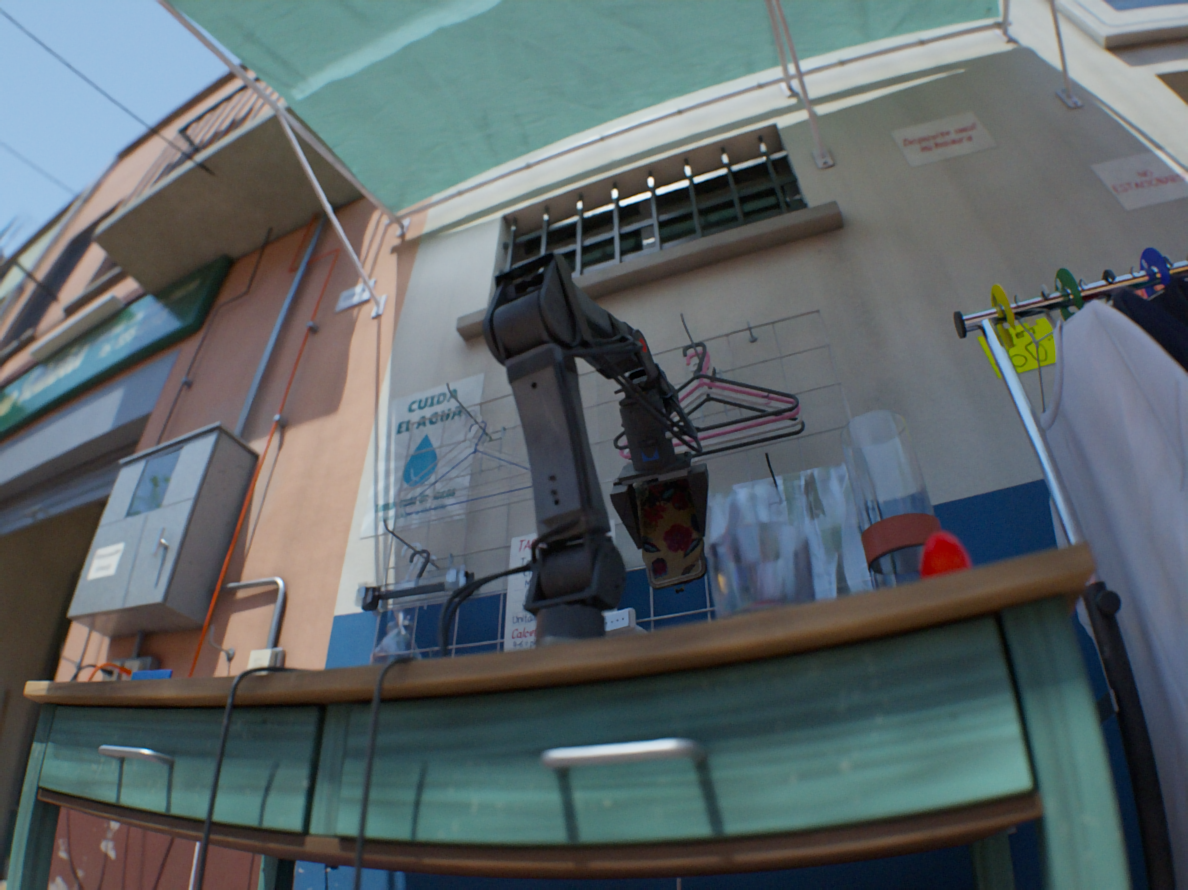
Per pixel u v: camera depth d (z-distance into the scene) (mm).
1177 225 1155
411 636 1383
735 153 1972
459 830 463
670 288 1650
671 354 1529
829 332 1387
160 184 2649
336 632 1470
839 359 1340
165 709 651
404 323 2035
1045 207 1328
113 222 2732
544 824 443
